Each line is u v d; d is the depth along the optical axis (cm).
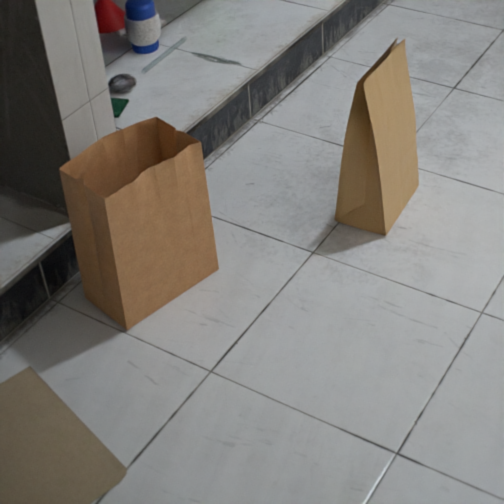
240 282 162.9
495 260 164.9
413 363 146.1
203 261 161.5
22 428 137.9
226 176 188.5
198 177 152.1
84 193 143.2
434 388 141.8
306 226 174.6
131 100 195.1
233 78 200.8
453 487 127.3
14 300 153.1
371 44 231.3
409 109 171.9
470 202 178.6
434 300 157.4
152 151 158.5
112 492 128.7
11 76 151.3
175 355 149.4
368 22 241.0
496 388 141.3
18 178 167.6
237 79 200.4
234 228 175.0
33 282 156.1
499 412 137.5
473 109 205.3
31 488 129.2
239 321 155.1
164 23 223.5
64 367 148.1
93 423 138.7
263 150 195.4
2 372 147.6
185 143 152.6
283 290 160.8
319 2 229.5
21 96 152.9
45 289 159.5
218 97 194.7
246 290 161.1
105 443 135.6
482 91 211.3
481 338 149.8
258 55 208.7
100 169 152.8
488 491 126.5
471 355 147.0
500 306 155.6
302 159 192.3
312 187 184.4
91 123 157.5
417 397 140.6
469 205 177.9
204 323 155.0
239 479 129.8
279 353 149.0
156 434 136.7
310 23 220.4
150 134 156.5
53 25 142.4
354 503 125.9
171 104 193.1
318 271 164.4
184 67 205.6
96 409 140.9
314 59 224.3
